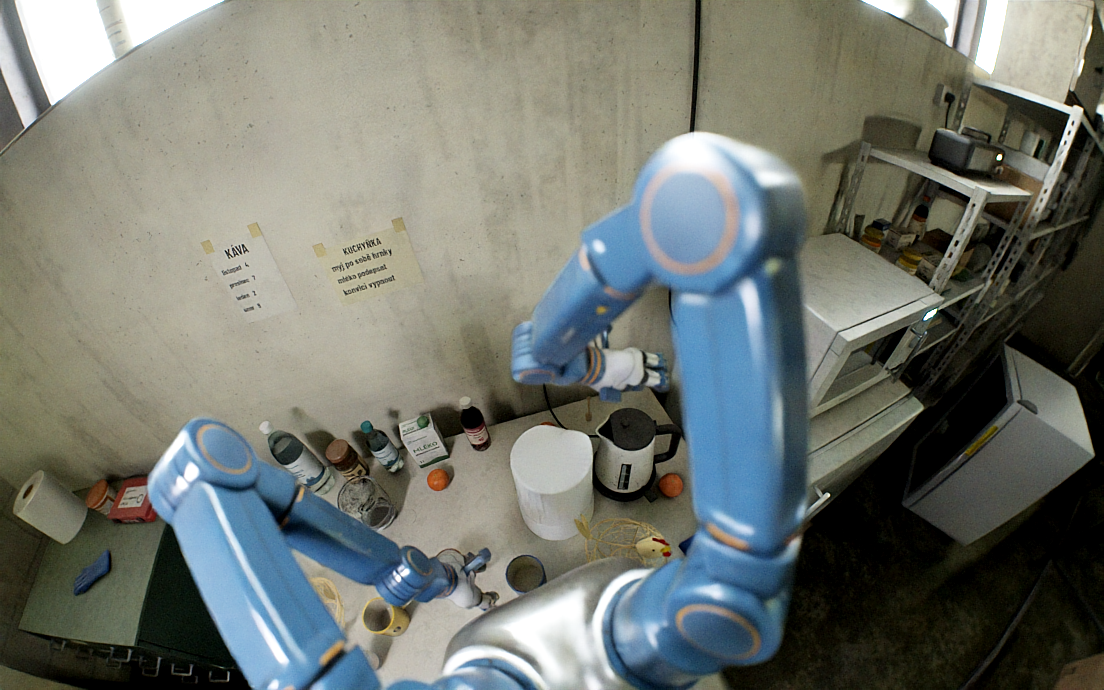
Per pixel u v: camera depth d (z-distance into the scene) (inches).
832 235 34.57
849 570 46.39
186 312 25.72
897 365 30.18
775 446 7.57
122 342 24.55
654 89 25.20
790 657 39.23
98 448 30.51
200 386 30.95
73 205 15.79
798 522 8.20
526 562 29.63
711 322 8.10
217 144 18.87
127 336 24.46
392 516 34.05
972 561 38.70
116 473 34.08
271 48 16.33
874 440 27.09
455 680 11.20
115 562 24.41
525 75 22.61
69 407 25.53
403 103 21.77
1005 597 31.10
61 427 26.39
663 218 7.90
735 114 27.91
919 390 50.24
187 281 24.12
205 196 20.75
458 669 14.30
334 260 27.83
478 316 35.94
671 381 48.09
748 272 6.93
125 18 11.30
